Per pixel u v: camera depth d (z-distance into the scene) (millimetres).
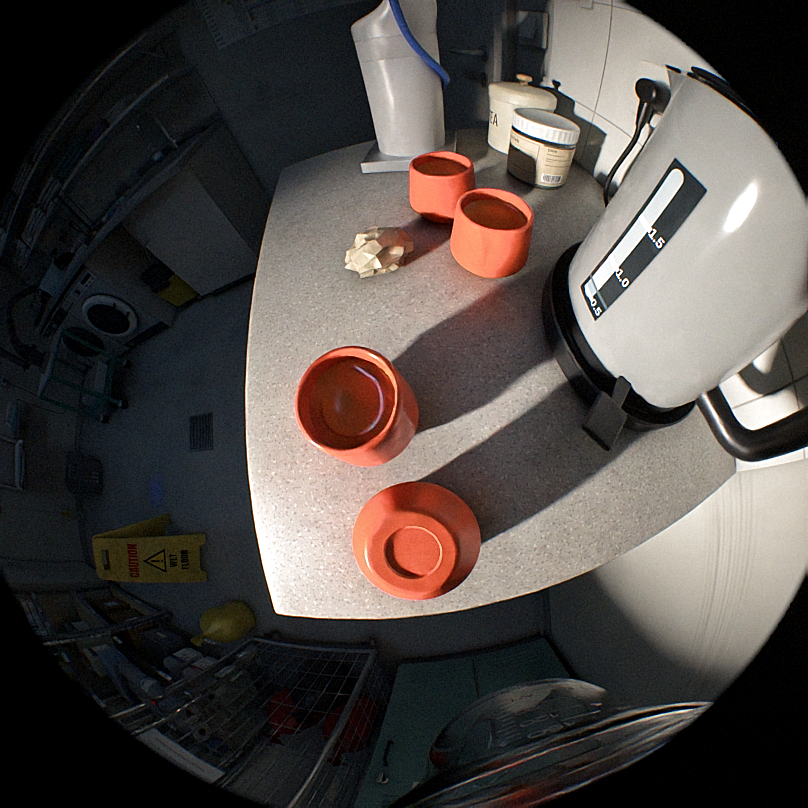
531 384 188
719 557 125
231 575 968
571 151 192
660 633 176
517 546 156
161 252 957
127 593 923
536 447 175
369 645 741
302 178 314
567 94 193
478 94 428
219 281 1326
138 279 1144
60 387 1202
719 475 132
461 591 151
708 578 130
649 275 91
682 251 67
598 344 148
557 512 159
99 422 1399
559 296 191
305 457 193
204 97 572
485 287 216
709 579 127
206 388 1285
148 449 1234
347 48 580
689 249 63
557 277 191
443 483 176
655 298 93
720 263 50
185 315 1499
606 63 89
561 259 193
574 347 177
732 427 88
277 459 195
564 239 225
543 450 173
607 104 146
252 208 1199
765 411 91
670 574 211
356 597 157
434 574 107
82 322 1004
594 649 364
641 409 151
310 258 252
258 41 386
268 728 423
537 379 188
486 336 203
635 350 121
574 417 176
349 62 669
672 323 90
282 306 237
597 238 127
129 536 720
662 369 111
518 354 196
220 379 1287
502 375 193
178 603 914
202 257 1115
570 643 506
